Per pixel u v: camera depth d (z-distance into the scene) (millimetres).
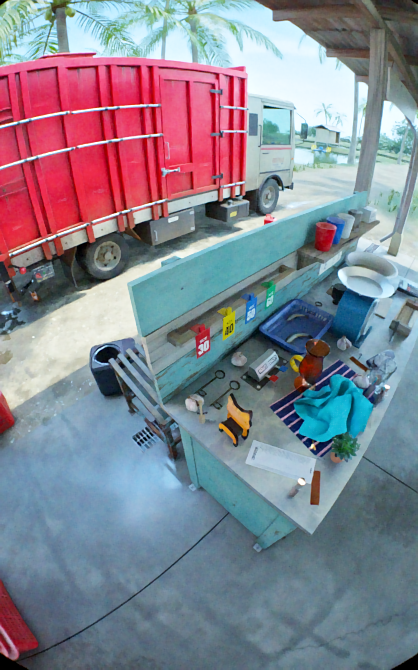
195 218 4771
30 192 1903
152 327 678
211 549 1134
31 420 1686
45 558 1020
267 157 4109
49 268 2437
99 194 2509
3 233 1925
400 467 1374
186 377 897
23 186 1865
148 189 2881
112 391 1832
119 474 1441
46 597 854
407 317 1172
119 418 1738
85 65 1653
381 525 1131
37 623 724
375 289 965
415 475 1314
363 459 1453
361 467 1415
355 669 531
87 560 1051
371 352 1025
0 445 1511
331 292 1356
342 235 1162
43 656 570
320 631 758
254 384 924
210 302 804
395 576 894
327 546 1097
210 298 800
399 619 696
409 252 3827
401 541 1035
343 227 1061
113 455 1533
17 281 3260
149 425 1566
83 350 2235
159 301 655
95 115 2042
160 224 3207
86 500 1306
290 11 1059
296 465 701
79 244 2852
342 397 752
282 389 908
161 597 941
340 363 983
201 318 808
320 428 733
